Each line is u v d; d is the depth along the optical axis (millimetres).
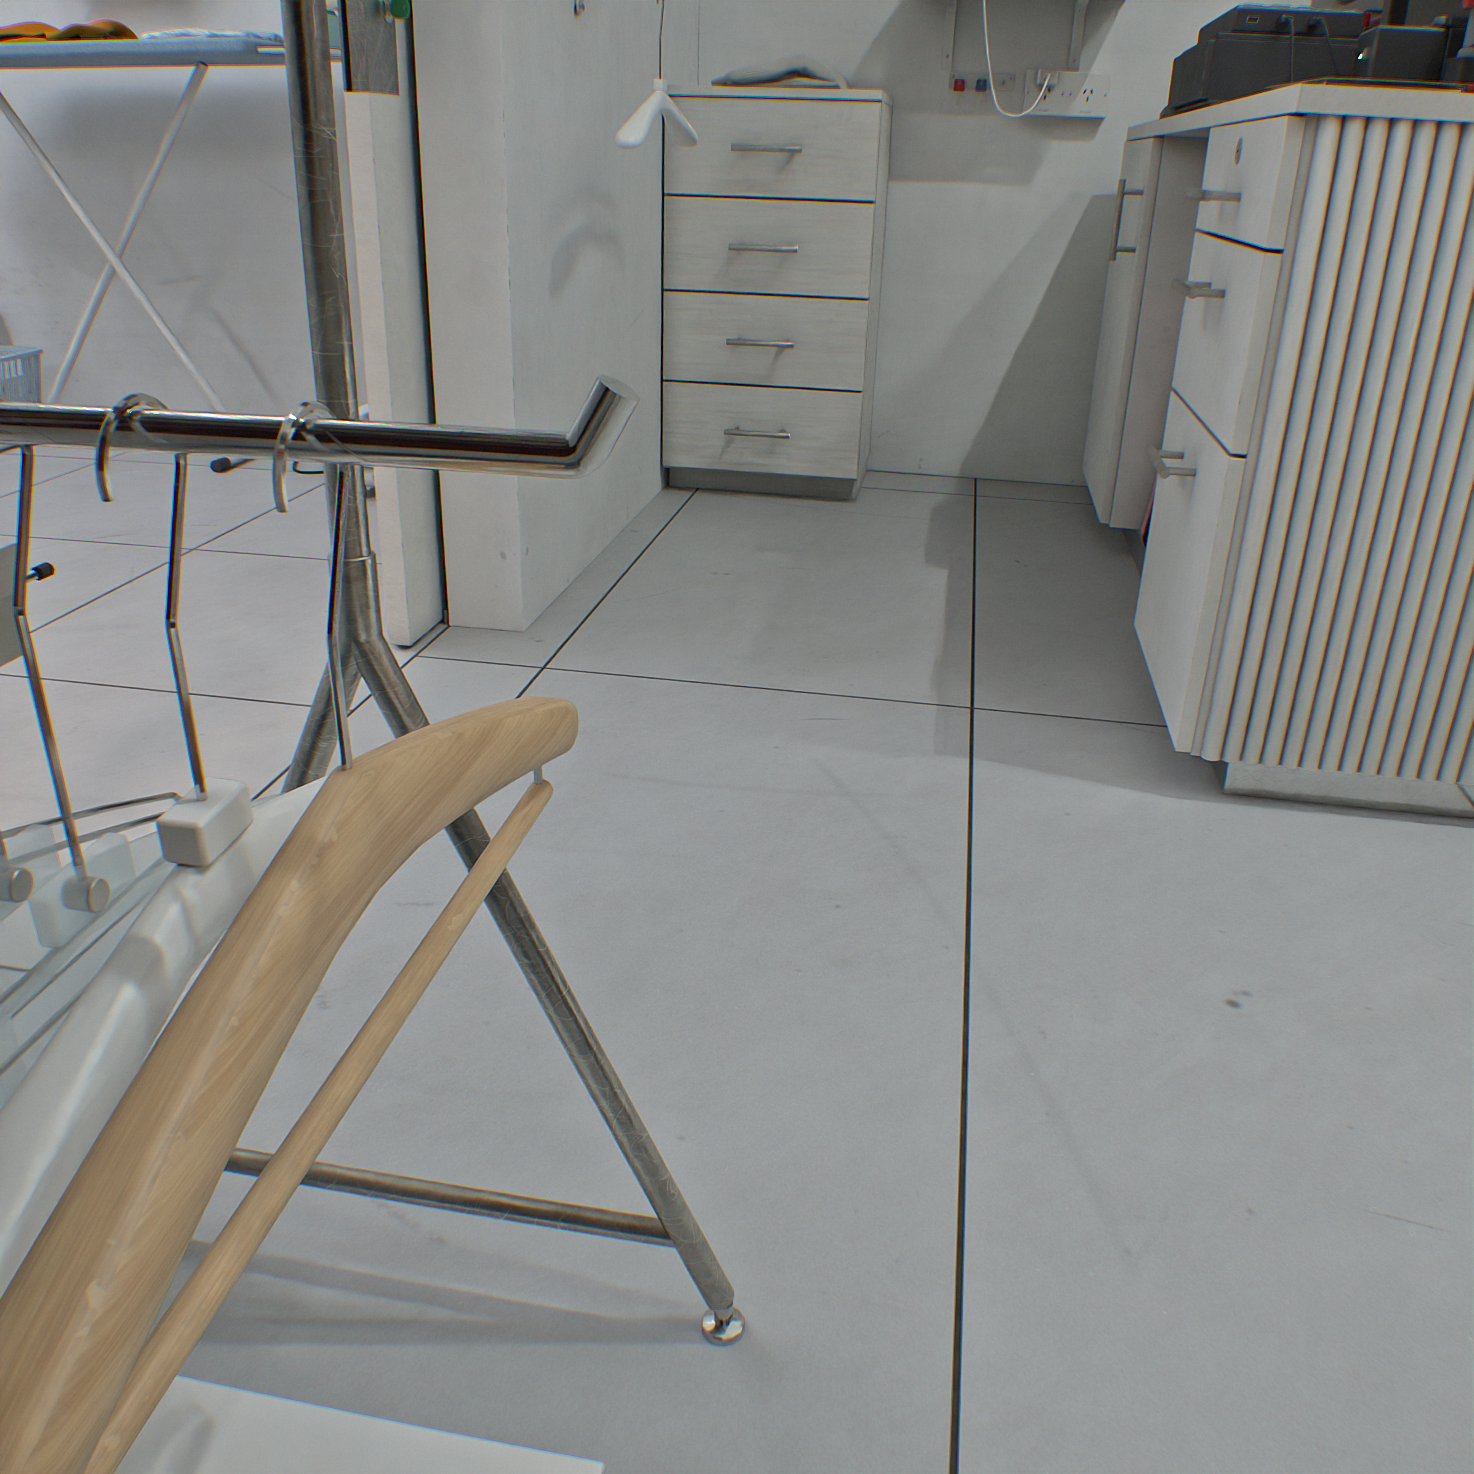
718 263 2508
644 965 1144
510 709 505
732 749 1562
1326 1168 927
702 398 2624
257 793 1421
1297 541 1326
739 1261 838
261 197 2948
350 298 3012
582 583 2139
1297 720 1406
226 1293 323
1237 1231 870
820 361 2552
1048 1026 1078
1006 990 1124
